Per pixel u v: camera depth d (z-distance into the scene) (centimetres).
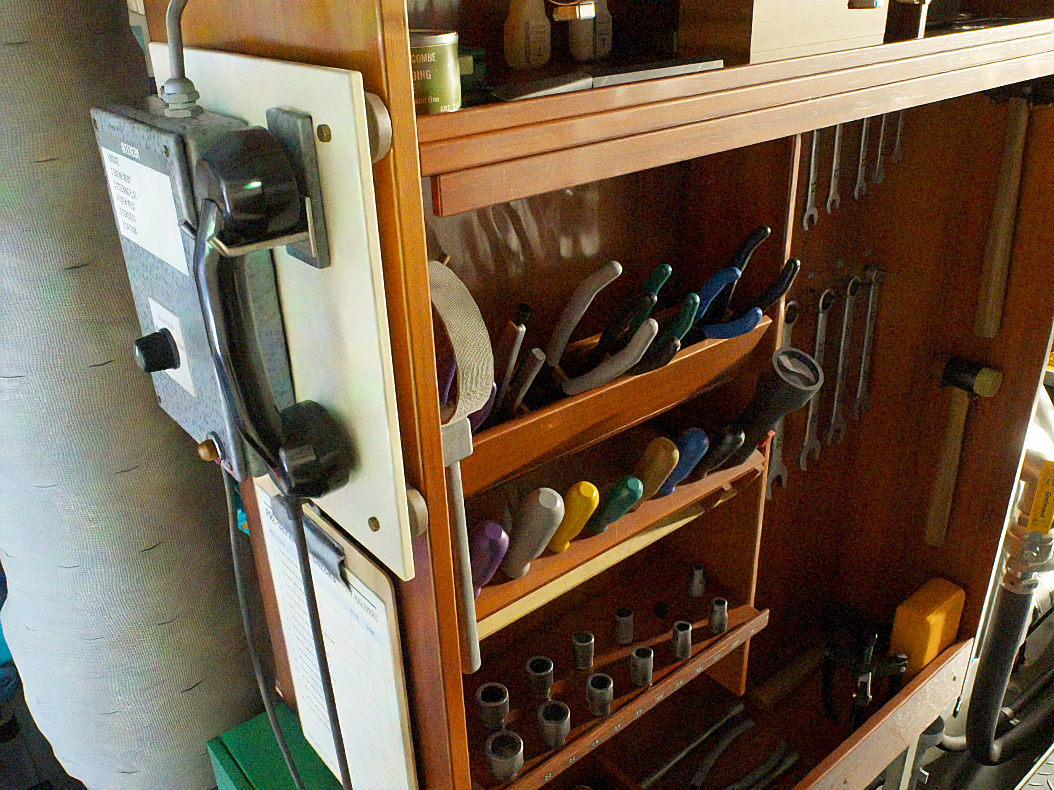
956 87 80.9
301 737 93.0
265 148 44.3
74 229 74.1
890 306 131.8
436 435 54.5
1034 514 133.9
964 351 125.1
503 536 71.2
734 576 110.0
